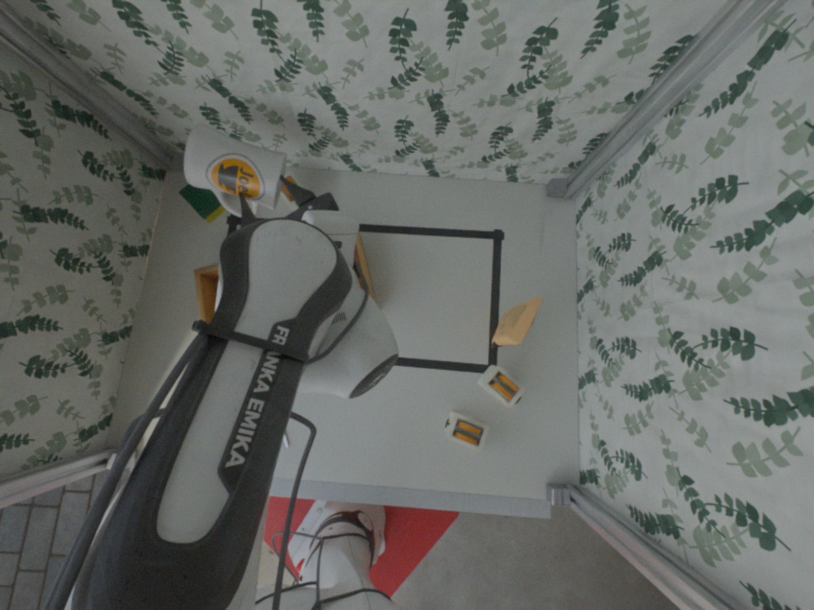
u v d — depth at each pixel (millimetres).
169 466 148
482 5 350
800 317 271
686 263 389
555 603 1290
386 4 356
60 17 399
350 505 676
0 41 404
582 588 1299
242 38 408
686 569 348
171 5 375
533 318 473
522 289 643
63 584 122
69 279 509
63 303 503
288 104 513
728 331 332
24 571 1313
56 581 123
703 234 369
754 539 294
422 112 508
